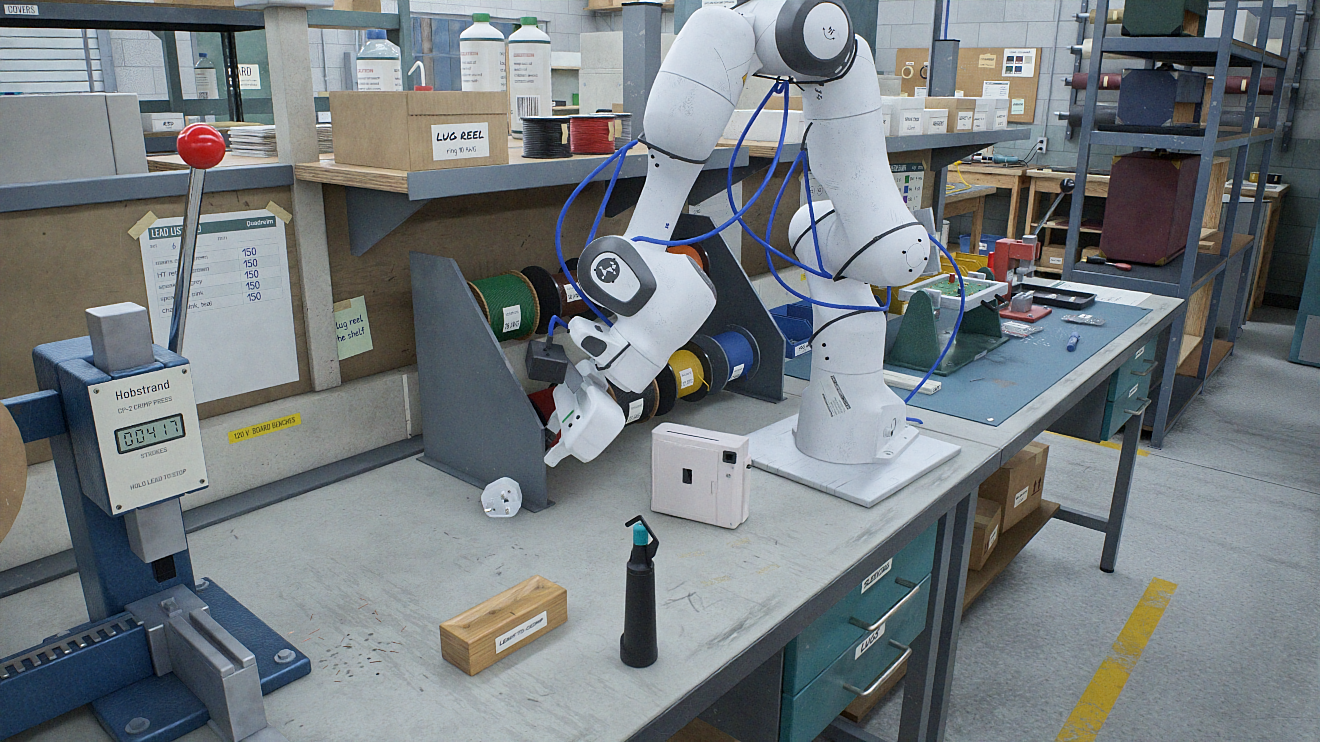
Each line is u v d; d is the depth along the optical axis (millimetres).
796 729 1176
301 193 1278
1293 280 6341
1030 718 2163
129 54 6577
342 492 1293
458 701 855
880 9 7924
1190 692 2249
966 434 1534
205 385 1238
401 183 1097
